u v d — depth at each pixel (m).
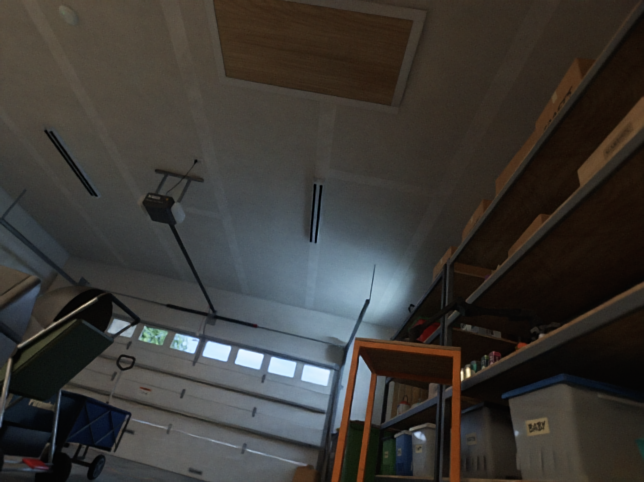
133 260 6.852
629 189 1.258
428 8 2.314
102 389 6.030
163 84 3.277
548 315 2.084
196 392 6.054
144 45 2.990
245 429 5.756
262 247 5.345
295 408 5.981
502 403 2.130
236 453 5.626
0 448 1.721
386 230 4.338
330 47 2.649
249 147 3.695
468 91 2.705
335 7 2.415
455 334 2.590
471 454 1.765
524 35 2.320
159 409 5.905
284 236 4.957
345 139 3.336
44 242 6.634
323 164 3.662
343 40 2.586
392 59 2.621
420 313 3.490
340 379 6.191
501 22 2.289
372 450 3.857
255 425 5.832
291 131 3.399
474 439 1.752
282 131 3.424
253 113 3.323
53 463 2.140
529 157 1.740
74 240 6.687
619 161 1.132
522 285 1.890
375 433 3.922
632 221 1.373
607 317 1.046
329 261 5.249
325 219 4.426
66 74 3.432
